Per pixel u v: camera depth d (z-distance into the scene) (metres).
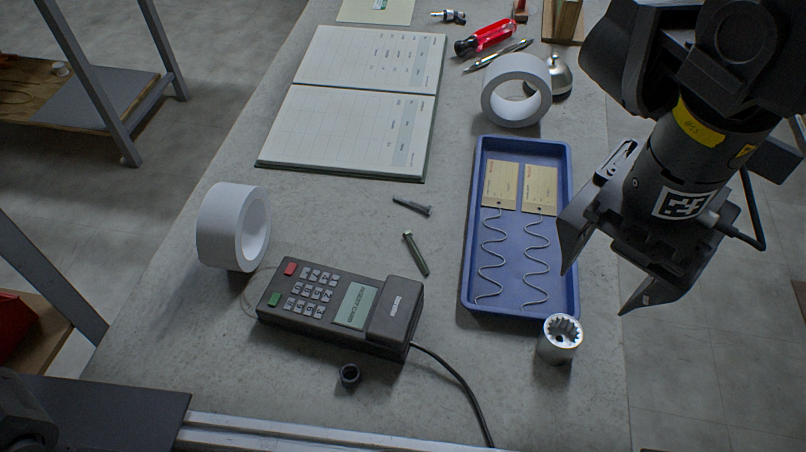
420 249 0.691
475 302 0.633
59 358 1.612
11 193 2.050
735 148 0.300
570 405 0.559
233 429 0.520
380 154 0.789
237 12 2.901
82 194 2.044
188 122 2.313
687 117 0.302
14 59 2.306
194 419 0.523
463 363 0.590
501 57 0.798
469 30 1.027
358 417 0.553
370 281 0.618
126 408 0.524
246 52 2.654
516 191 0.749
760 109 0.290
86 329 0.732
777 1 0.235
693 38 0.298
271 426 0.518
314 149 0.797
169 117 2.335
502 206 0.731
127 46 2.695
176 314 0.632
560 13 0.951
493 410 0.556
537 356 0.595
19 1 2.989
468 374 0.582
